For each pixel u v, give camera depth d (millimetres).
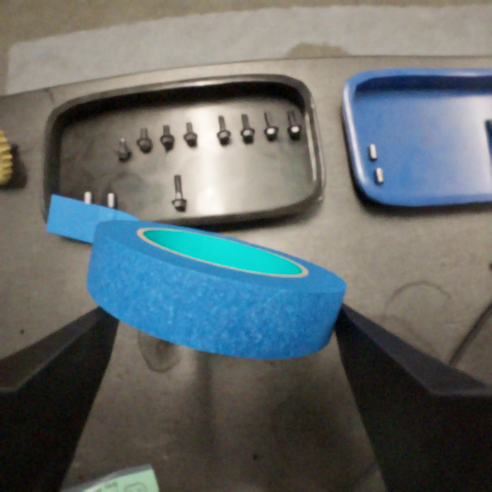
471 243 290
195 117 306
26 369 74
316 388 275
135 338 284
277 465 267
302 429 271
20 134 312
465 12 1328
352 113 282
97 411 275
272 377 277
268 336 94
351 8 1334
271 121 297
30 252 295
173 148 302
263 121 304
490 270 286
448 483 64
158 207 295
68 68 1316
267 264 161
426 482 70
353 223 294
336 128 306
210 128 304
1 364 75
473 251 288
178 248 160
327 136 305
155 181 298
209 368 279
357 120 303
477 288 284
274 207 271
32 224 299
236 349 92
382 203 275
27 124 313
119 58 1316
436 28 1317
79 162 302
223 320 90
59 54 1328
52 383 80
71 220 180
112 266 99
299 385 276
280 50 1306
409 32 1315
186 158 300
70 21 1352
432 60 316
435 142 299
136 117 307
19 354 80
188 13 1341
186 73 317
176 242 159
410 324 281
